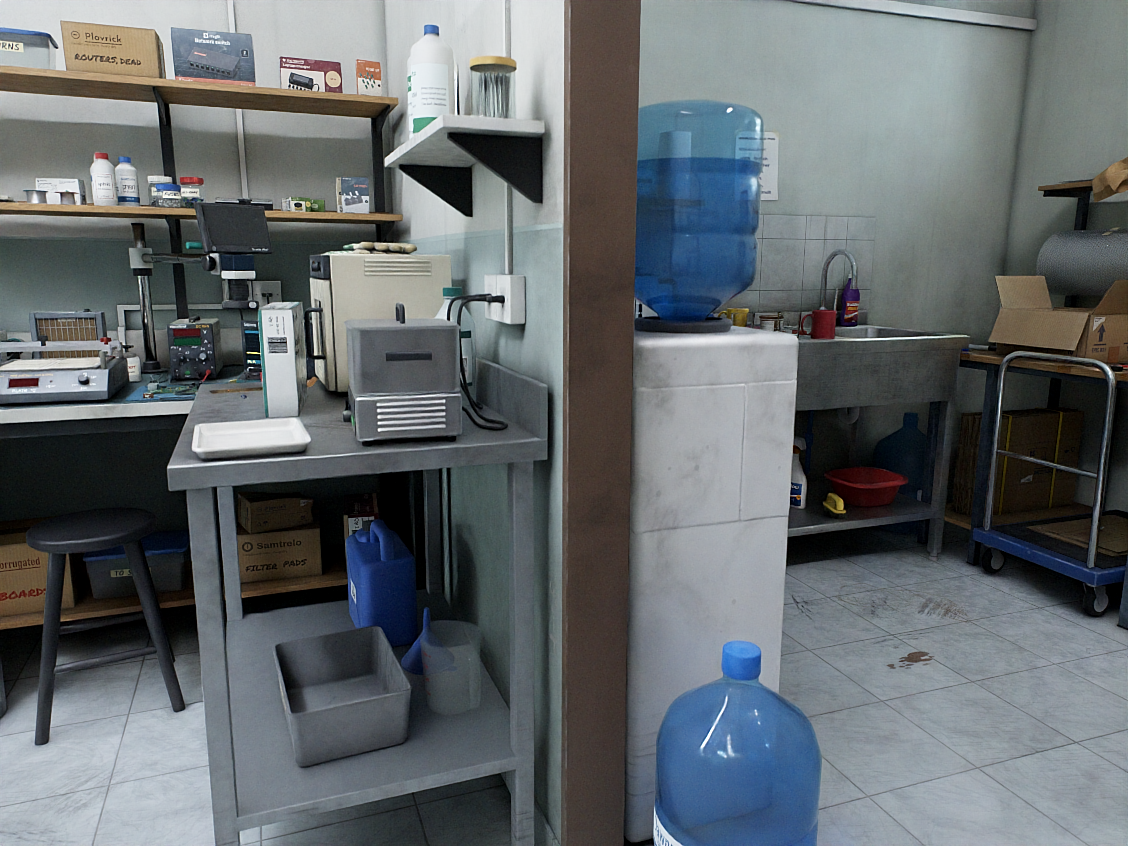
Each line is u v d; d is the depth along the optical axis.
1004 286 3.022
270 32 2.509
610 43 1.195
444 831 1.636
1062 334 2.750
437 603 2.116
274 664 1.796
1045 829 1.660
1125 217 3.185
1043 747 1.938
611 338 1.282
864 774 1.827
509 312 1.453
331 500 2.834
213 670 1.249
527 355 1.469
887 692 2.174
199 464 1.177
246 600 2.741
